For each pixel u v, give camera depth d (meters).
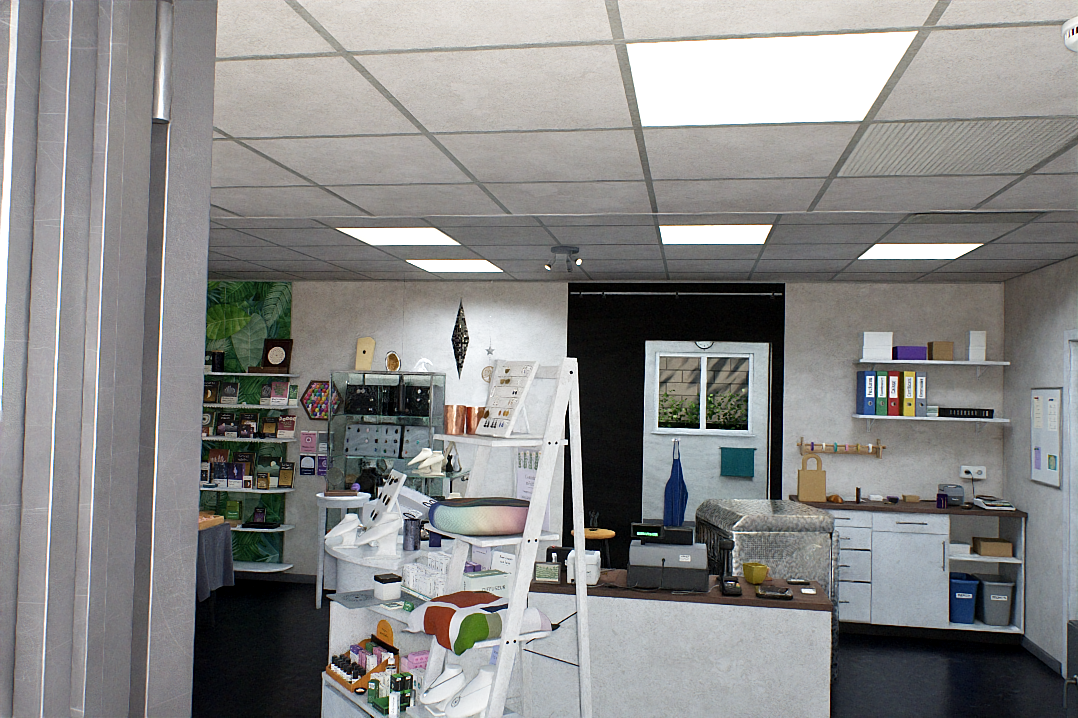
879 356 6.273
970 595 5.977
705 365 10.817
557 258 5.803
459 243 5.279
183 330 0.767
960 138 2.429
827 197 3.180
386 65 1.972
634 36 1.778
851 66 1.912
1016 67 1.893
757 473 10.621
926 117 2.245
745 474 10.563
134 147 0.703
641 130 2.411
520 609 2.843
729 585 4.042
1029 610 5.786
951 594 6.005
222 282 7.433
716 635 3.978
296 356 7.295
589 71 1.978
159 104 0.732
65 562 0.634
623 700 4.039
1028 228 4.402
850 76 1.971
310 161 2.845
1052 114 2.197
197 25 0.778
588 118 2.321
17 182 0.615
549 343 6.934
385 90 2.134
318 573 6.401
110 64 0.654
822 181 2.945
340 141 2.602
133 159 0.702
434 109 2.277
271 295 7.352
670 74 1.986
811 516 4.920
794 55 1.857
